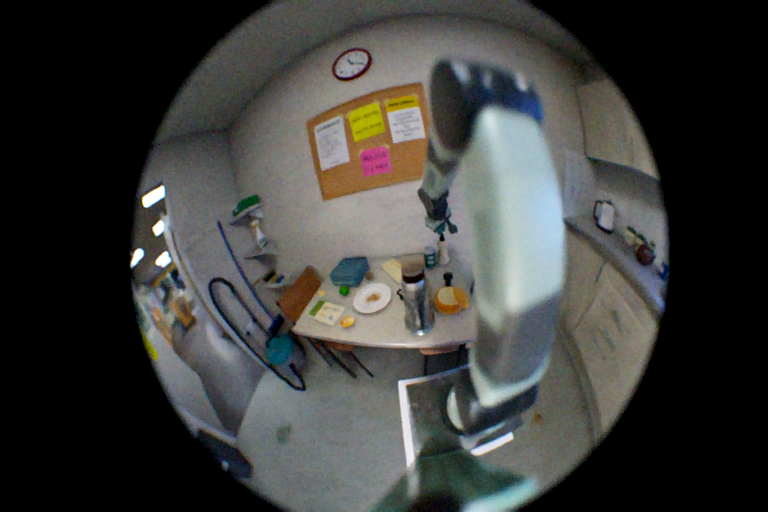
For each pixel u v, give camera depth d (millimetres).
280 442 350
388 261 1010
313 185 881
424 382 306
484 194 100
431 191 352
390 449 481
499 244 94
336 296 803
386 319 622
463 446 141
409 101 590
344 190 873
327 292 846
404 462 389
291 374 973
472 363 149
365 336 561
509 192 78
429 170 283
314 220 1006
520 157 72
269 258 1265
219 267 726
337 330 600
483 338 132
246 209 791
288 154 772
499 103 65
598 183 463
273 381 861
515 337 87
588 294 486
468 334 481
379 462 392
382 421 671
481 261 127
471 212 131
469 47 330
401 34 332
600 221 441
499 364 97
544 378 562
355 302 716
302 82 501
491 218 98
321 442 475
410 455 228
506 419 98
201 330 1172
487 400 102
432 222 508
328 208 953
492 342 111
